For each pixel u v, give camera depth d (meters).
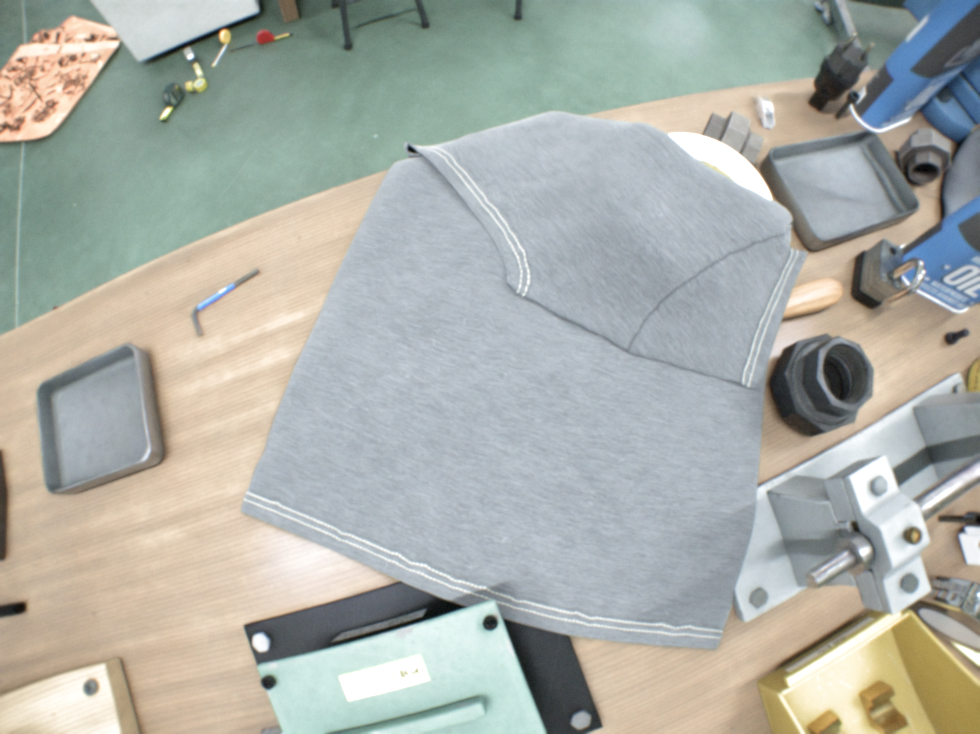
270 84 1.469
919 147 0.399
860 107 0.440
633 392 0.367
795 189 0.420
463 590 0.324
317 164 1.378
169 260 0.404
